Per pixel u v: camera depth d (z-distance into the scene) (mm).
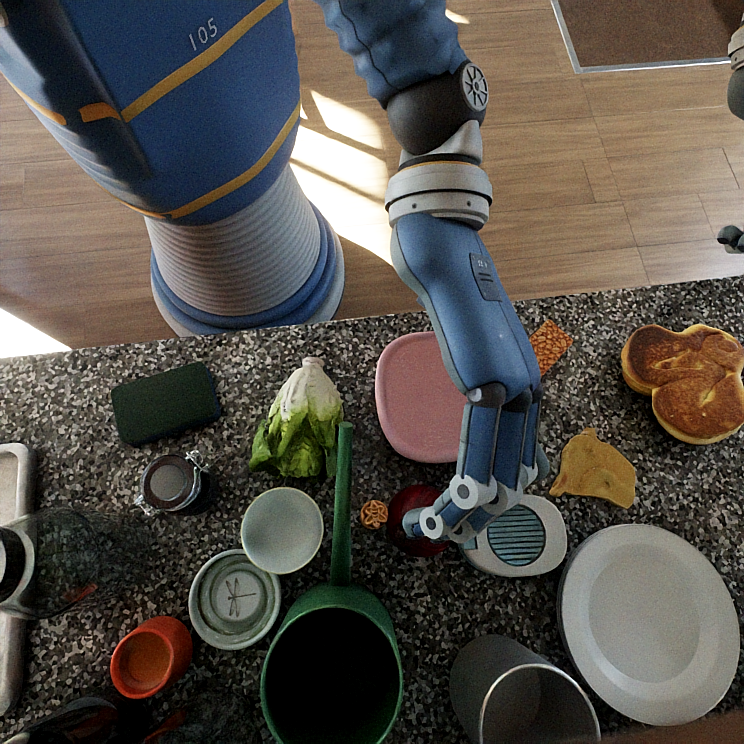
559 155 1859
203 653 520
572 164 1849
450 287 370
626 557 547
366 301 1643
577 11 2094
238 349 624
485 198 402
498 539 538
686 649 522
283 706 433
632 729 514
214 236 1095
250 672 516
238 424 595
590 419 615
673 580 542
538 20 2069
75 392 599
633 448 606
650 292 673
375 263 1688
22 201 1707
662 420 576
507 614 543
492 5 2085
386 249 1706
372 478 582
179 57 737
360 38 354
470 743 505
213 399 574
